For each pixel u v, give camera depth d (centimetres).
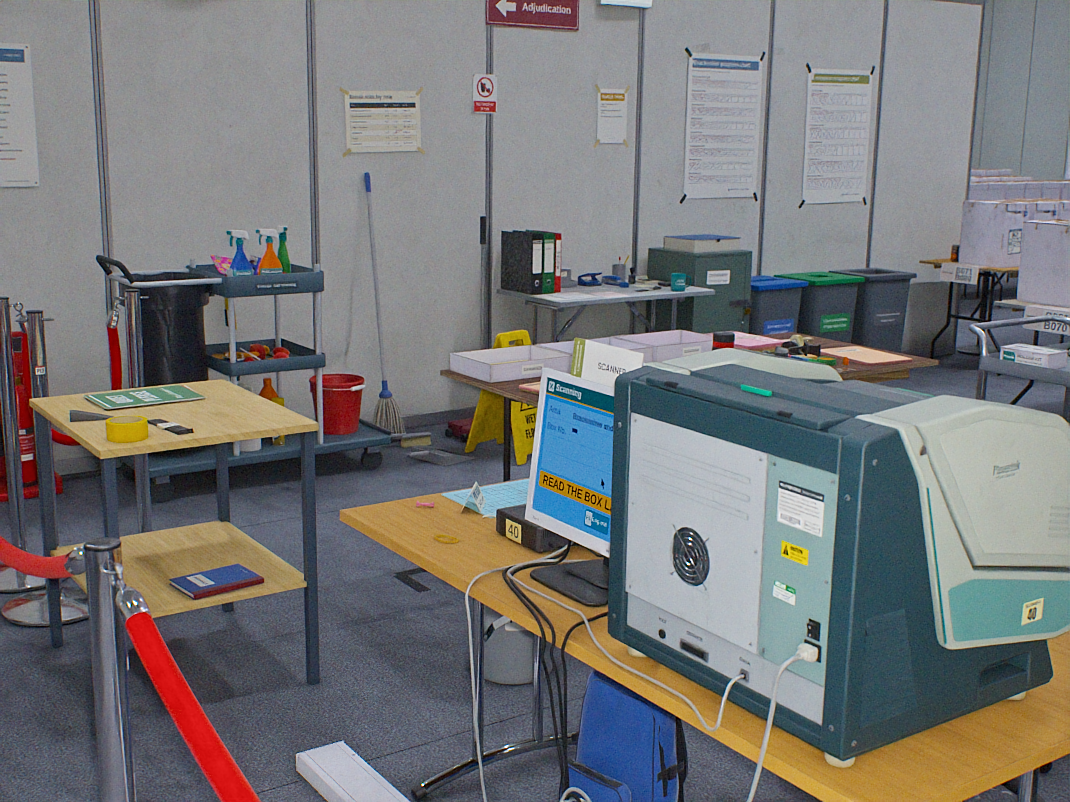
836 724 174.6
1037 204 846.1
